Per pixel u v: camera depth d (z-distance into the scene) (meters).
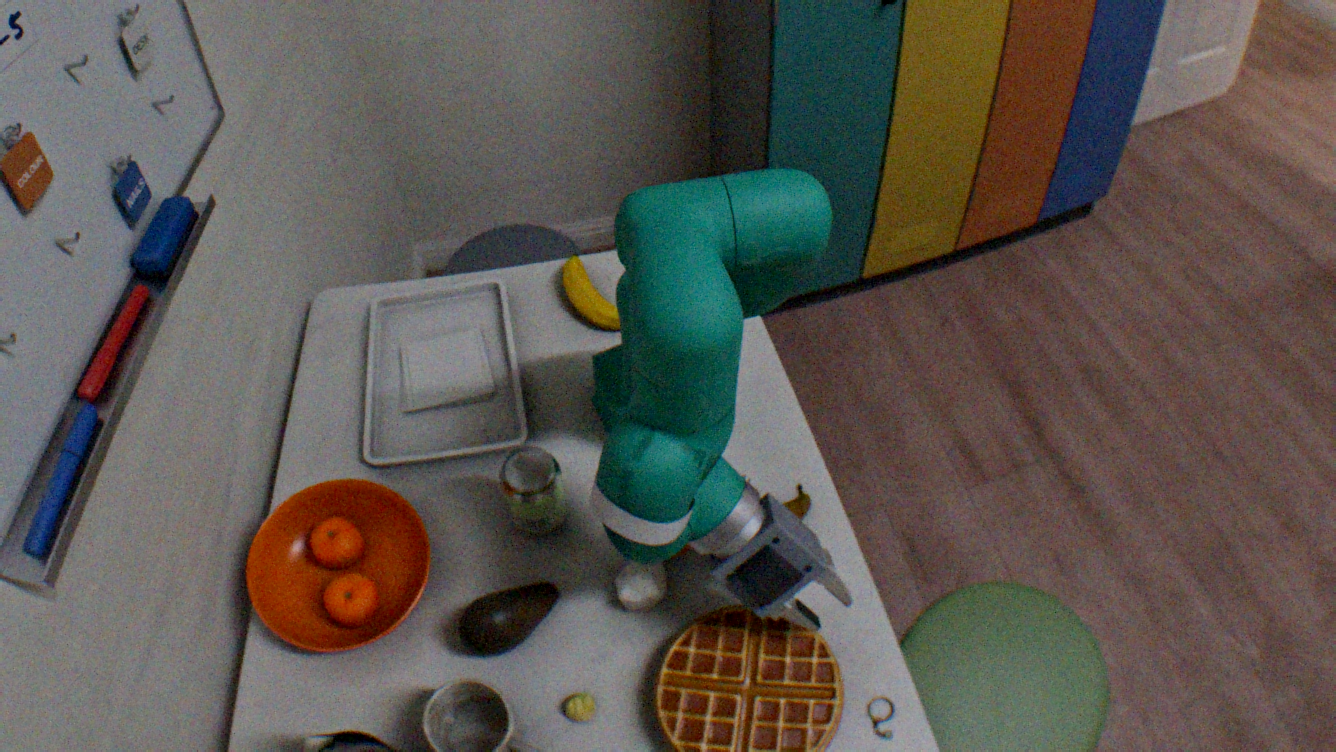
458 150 1.898
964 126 1.388
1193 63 1.757
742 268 0.470
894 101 1.350
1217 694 0.444
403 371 0.881
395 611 0.560
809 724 0.365
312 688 0.484
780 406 0.727
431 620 0.553
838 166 1.412
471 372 0.863
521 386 0.838
